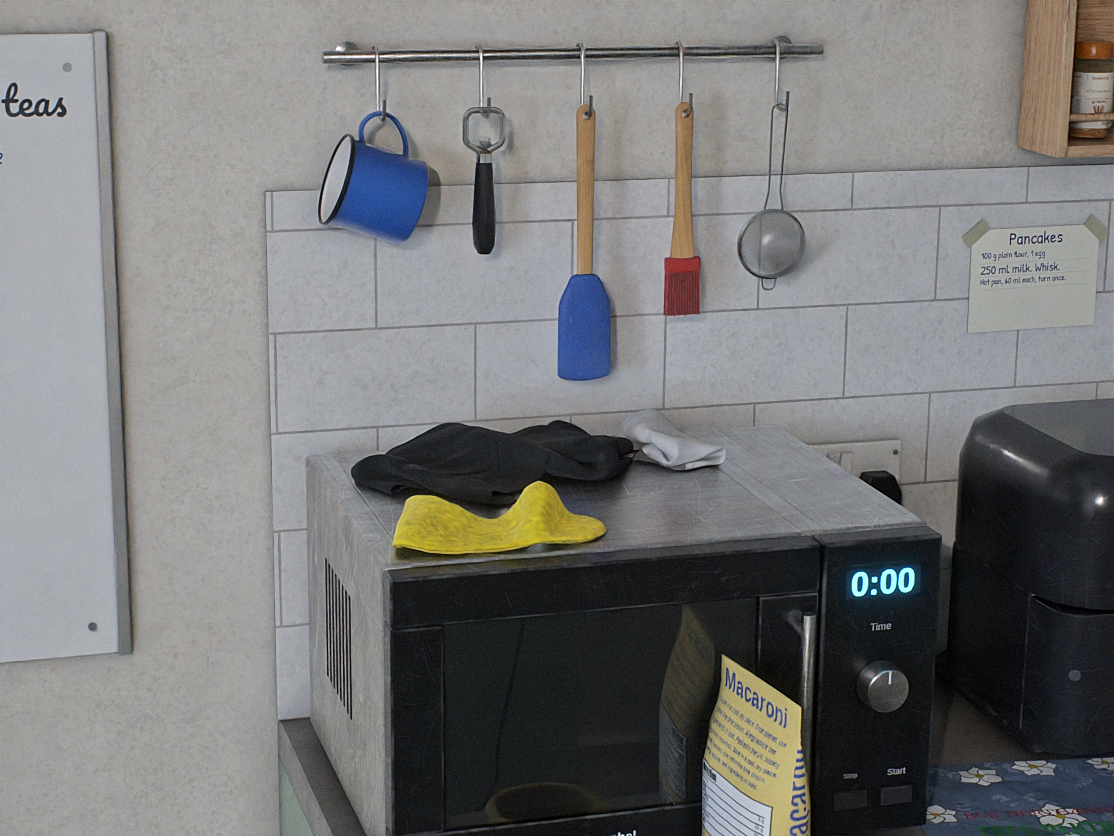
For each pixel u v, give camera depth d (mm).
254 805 2270
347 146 2087
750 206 2255
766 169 2258
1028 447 2158
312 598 2149
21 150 2033
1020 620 2161
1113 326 2409
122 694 2201
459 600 1805
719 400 2298
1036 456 2134
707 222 2246
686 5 2191
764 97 2238
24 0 2013
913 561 1916
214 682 2225
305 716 2255
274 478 2183
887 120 2282
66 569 2141
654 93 2204
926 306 2339
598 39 2174
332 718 2082
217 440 2165
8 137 2027
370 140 2135
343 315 2163
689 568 1857
